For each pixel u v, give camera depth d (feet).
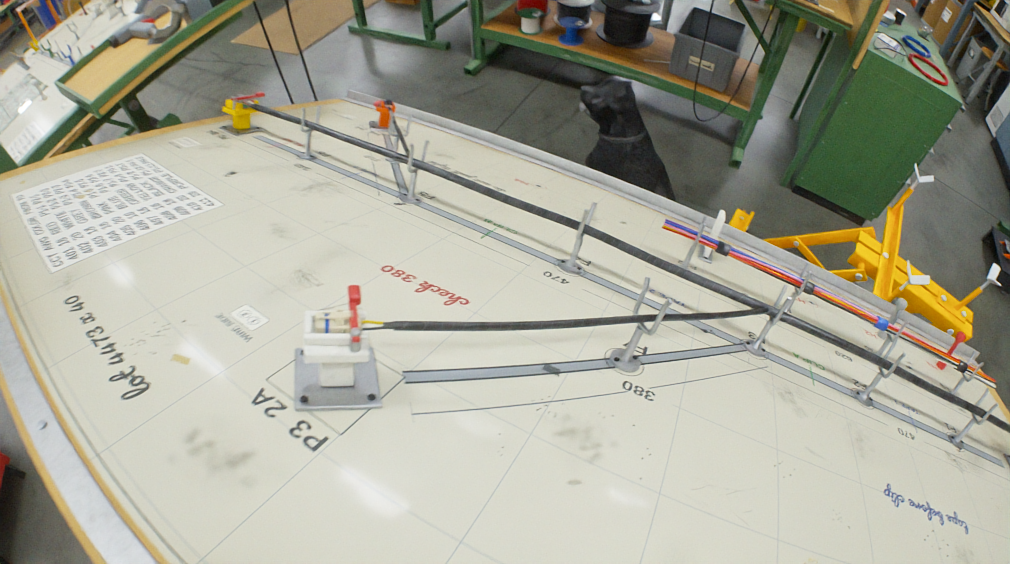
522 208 1.777
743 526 0.882
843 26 3.963
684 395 1.266
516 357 1.243
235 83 7.866
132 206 1.342
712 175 6.347
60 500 0.486
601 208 2.498
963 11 8.735
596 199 2.615
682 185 6.212
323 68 7.930
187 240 1.276
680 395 1.262
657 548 0.806
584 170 2.925
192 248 1.250
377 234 1.634
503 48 8.100
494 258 1.698
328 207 1.722
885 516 0.942
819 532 0.883
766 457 1.098
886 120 4.508
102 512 0.511
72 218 1.159
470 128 3.132
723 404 1.267
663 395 1.246
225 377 0.892
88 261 1.023
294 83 7.689
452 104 7.146
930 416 1.451
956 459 1.214
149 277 1.071
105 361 0.782
